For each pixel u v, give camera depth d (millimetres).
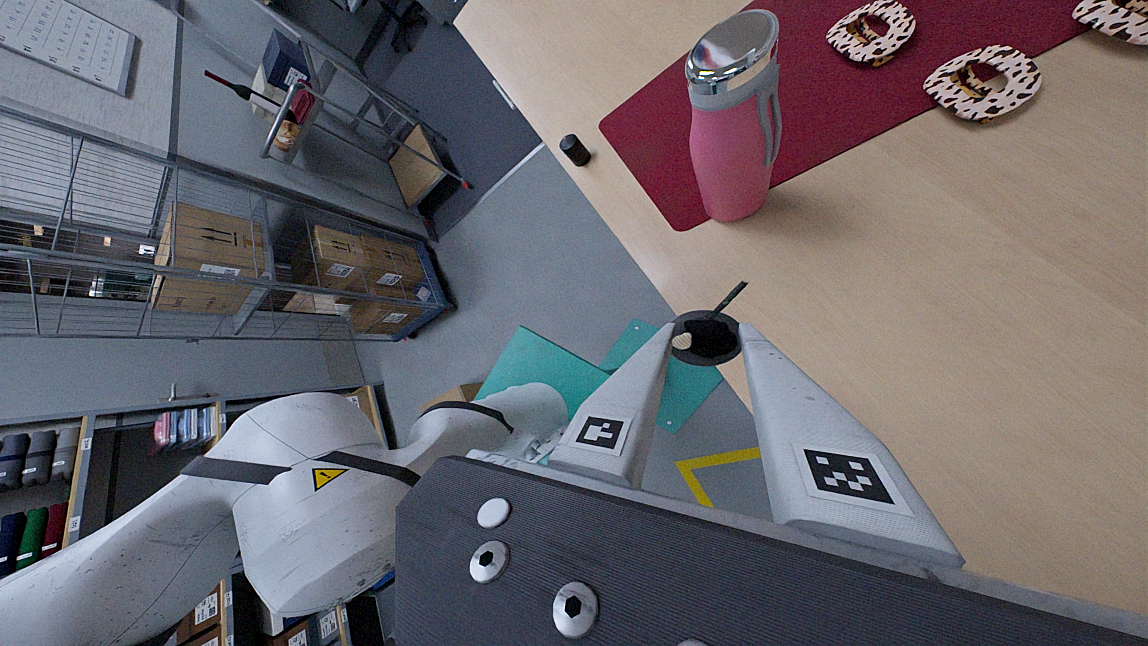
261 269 1270
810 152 326
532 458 502
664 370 100
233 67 1757
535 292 1694
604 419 71
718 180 271
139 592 191
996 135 259
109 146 1081
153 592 196
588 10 512
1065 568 224
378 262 1770
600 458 60
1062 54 244
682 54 416
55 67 1060
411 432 364
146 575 196
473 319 1960
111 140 1095
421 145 2061
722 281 366
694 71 180
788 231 334
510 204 1861
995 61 247
